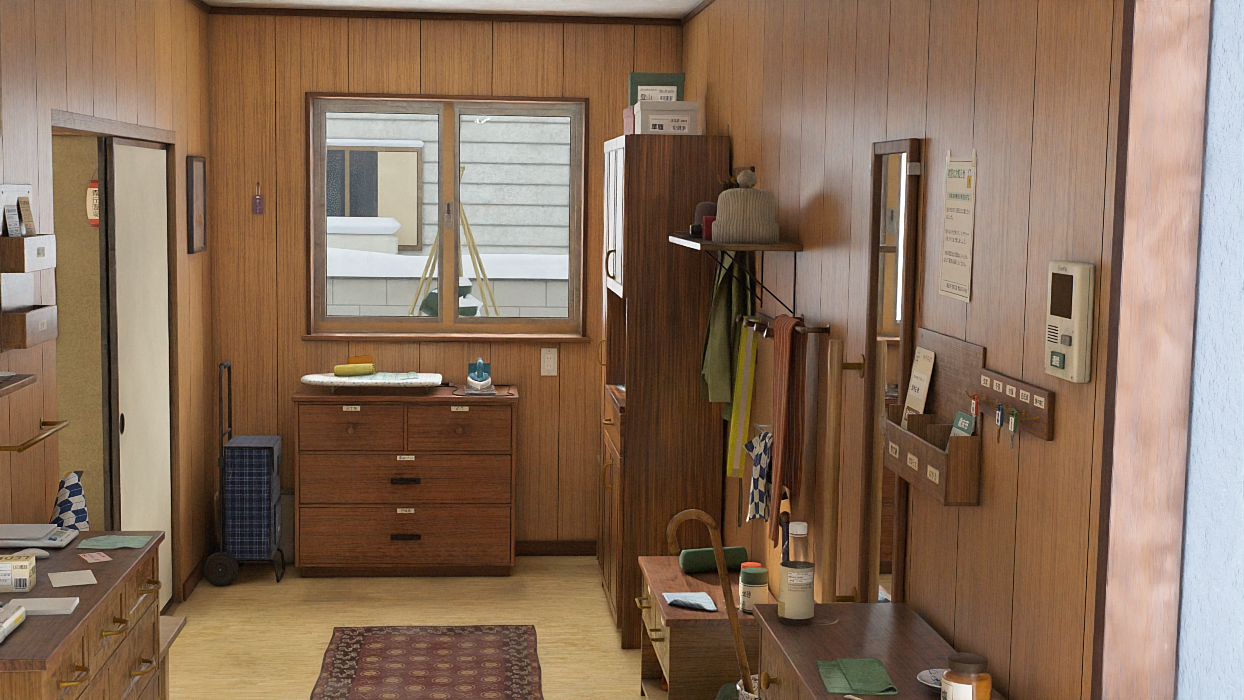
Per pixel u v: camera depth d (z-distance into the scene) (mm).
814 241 4330
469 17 7055
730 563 5100
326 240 7277
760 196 4493
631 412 5786
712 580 4992
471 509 6876
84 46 4788
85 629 3173
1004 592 2755
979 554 2893
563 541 7343
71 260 7017
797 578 3109
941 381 3115
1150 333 2253
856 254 3849
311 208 7116
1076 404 2430
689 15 6845
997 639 2791
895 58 3499
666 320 5762
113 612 3440
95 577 3423
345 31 7024
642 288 5741
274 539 6743
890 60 3542
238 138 7031
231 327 7115
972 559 2934
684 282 5753
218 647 5812
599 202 7206
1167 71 2215
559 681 5475
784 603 3124
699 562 5064
